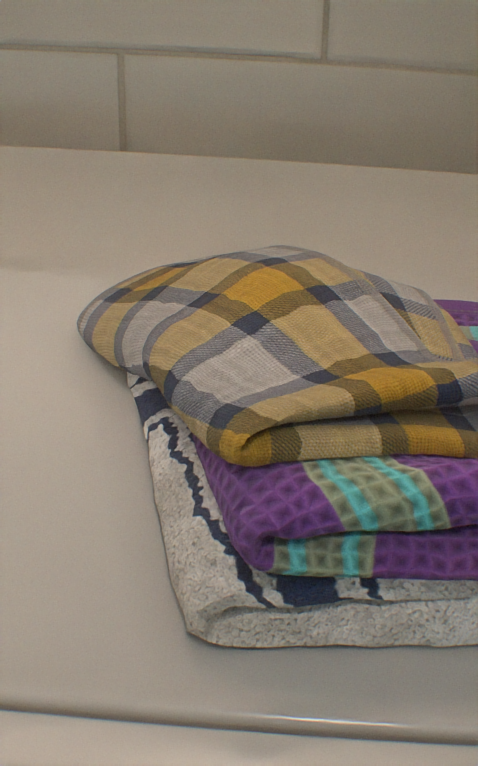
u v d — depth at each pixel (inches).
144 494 22.87
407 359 21.66
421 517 19.61
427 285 26.72
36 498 22.77
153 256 27.21
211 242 27.55
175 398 21.02
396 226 28.00
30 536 22.20
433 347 22.40
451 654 20.68
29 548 22.02
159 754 19.49
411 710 19.97
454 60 30.55
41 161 29.44
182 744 19.62
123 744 19.60
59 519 22.46
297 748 19.59
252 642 20.59
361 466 19.97
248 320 21.81
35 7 30.59
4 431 23.83
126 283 25.53
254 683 20.29
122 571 21.73
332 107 31.48
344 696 20.14
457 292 26.58
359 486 19.57
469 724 19.80
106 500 22.77
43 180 28.96
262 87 31.33
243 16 30.36
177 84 31.45
